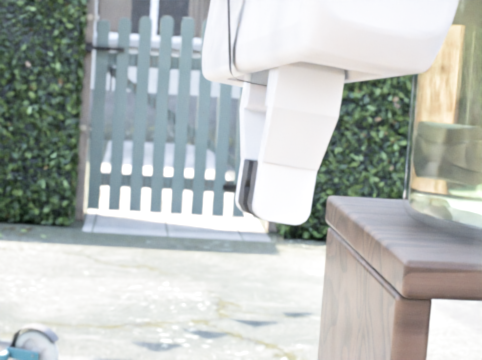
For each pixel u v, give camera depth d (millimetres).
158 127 6701
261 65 374
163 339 4177
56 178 6391
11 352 3589
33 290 4820
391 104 6491
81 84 6413
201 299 4885
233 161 6777
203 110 6712
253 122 418
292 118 372
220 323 4482
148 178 6747
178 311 4635
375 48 304
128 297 4823
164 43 6651
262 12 367
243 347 4143
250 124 417
